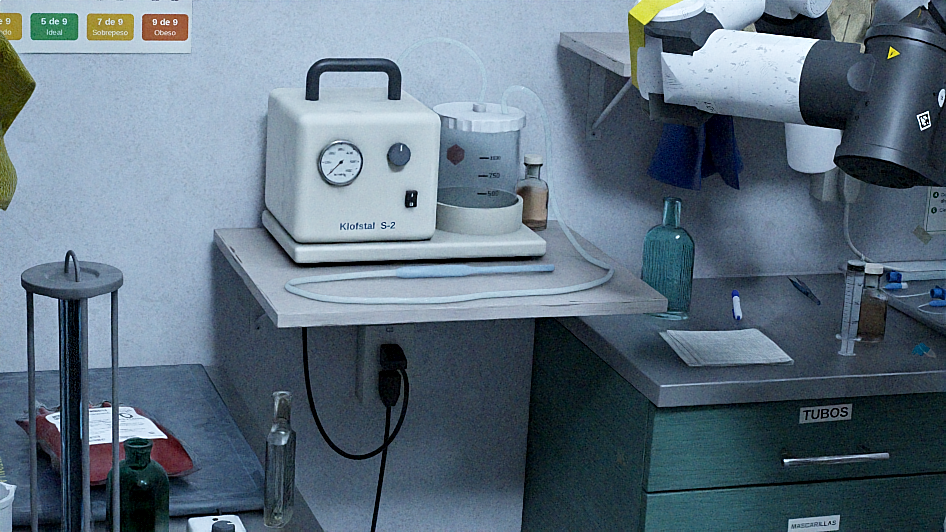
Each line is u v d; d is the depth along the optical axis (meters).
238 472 2.442
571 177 2.966
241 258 2.659
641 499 2.649
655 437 2.609
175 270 2.822
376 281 2.592
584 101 2.940
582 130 2.951
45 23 2.675
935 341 2.824
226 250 2.715
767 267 3.106
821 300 2.989
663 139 2.934
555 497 2.947
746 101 2.159
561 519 2.926
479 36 2.864
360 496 3.001
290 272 2.609
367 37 2.815
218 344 2.870
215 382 2.796
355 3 2.797
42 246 2.756
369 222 2.637
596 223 2.998
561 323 2.902
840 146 2.085
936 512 2.774
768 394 2.627
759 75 2.140
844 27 2.788
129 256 2.796
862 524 2.743
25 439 2.507
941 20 2.567
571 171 2.963
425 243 2.668
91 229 2.770
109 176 2.758
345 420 2.961
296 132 2.587
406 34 2.831
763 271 3.106
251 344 2.885
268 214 2.768
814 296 2.984
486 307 2.517
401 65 2.841
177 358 2.857
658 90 2.257
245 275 2.604
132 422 2.462
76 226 2.762
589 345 2.801
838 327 2.862
